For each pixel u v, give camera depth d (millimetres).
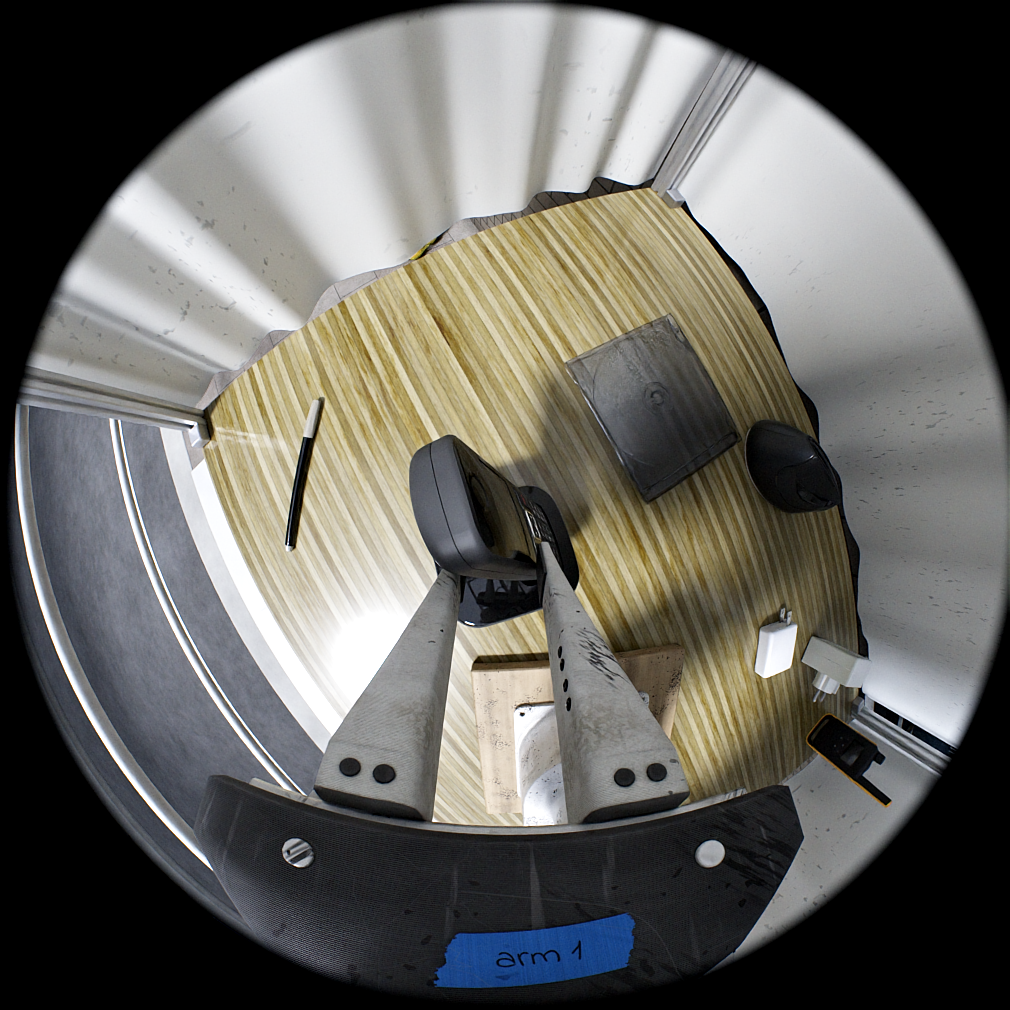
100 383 148
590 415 307
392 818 53
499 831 53
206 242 131
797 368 300
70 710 1122
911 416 180
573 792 66
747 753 335
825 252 190
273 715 1212
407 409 301
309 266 245
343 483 301
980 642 115
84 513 1107
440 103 137
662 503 313
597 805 53
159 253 117
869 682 330
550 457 307
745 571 321
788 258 236
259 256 184
